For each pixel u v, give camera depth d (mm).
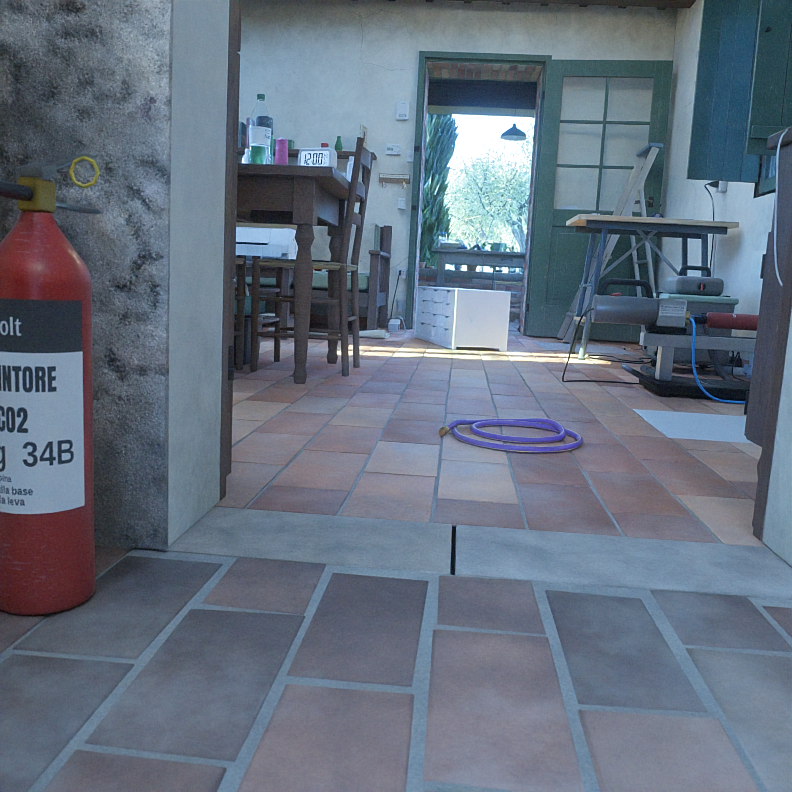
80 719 647
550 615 916
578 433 2066
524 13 5785
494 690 733
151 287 997
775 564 1117
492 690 733
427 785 592
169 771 584
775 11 3049
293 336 2983
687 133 5252
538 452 1793
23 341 779
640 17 5721
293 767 599
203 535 1117
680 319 2938
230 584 949
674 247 5416
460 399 2564
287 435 1847
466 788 591
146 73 954
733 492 1526
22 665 727
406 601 928
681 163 5361
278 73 6000
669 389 2888
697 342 2970
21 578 819
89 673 721
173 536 1075
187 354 1086
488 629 870
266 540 1111
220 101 1154
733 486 1585
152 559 1017
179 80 986
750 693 747
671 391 2888
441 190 13061
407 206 6072
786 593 1007
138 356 1004
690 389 2881
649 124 5627
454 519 1257
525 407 2468
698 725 685
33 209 795
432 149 12998
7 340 778
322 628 844
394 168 6036
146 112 962
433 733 657
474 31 5833
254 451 1664
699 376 3717
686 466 1737
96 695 684
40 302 779
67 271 796
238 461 1572
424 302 5033
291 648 801
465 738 652
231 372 1338
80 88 969
